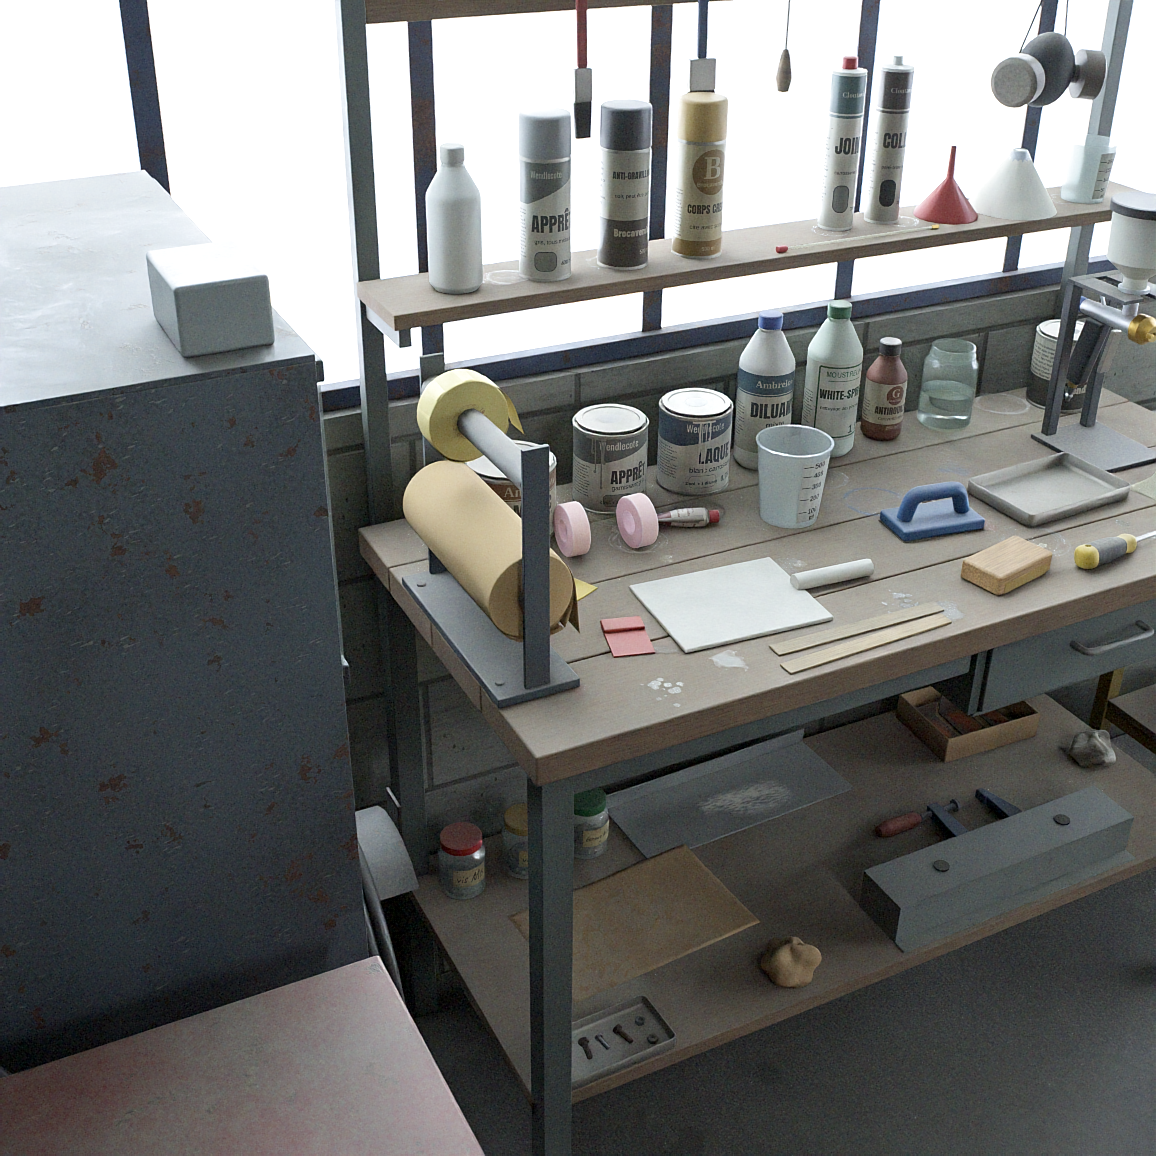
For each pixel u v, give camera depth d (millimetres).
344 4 1611
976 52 2131
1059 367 2140
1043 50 2027
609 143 1742
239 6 1633
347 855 1271
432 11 1662
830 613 1750
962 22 2096
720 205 1837
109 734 1107
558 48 1832
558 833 1600
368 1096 1091
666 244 1913
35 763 1088
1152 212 1934
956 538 1921
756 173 2053
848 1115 2191
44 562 1019
